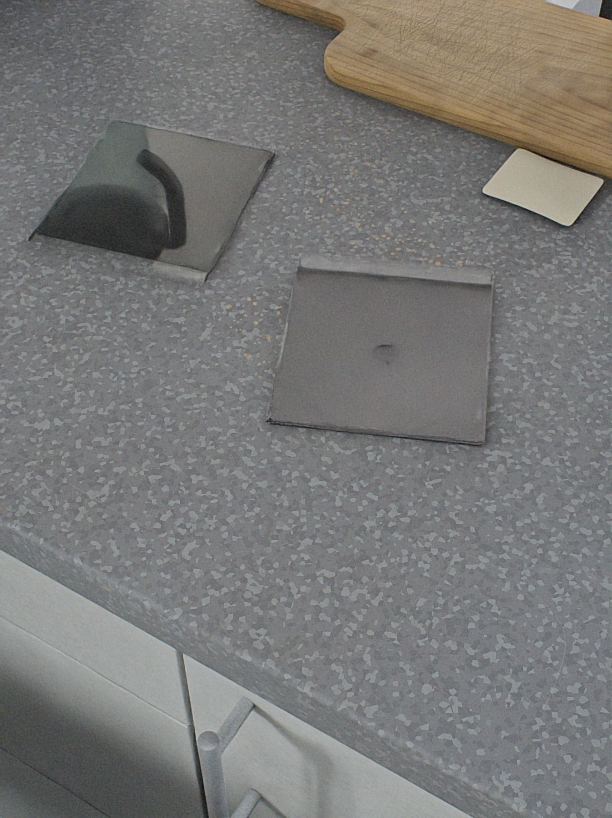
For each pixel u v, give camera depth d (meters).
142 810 0.967
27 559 0.675
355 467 0.682
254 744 0.737
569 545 0.648
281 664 0.603
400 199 0.829
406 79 0.892
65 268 0.786
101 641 0.759
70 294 0.770
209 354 0.737
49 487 0.673
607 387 0.720
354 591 0.630
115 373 0.727
